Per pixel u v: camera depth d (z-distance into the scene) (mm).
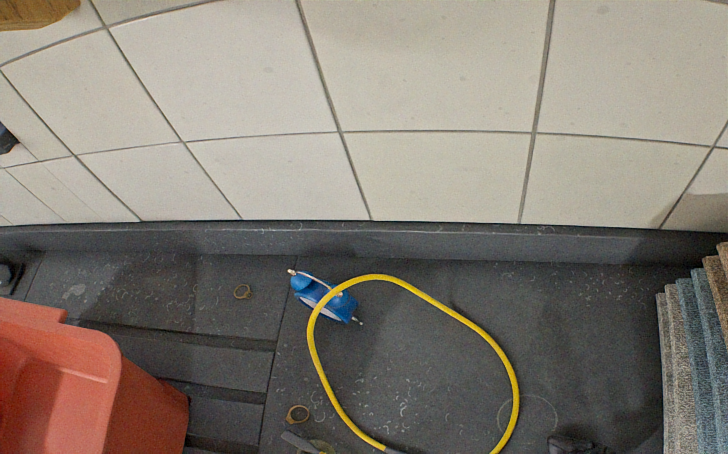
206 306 450
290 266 474
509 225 421
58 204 402
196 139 313
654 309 435
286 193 386
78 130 291
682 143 300
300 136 314
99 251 495
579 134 304
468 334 429
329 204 401
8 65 209
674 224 401
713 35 205
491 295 449
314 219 428
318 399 397
